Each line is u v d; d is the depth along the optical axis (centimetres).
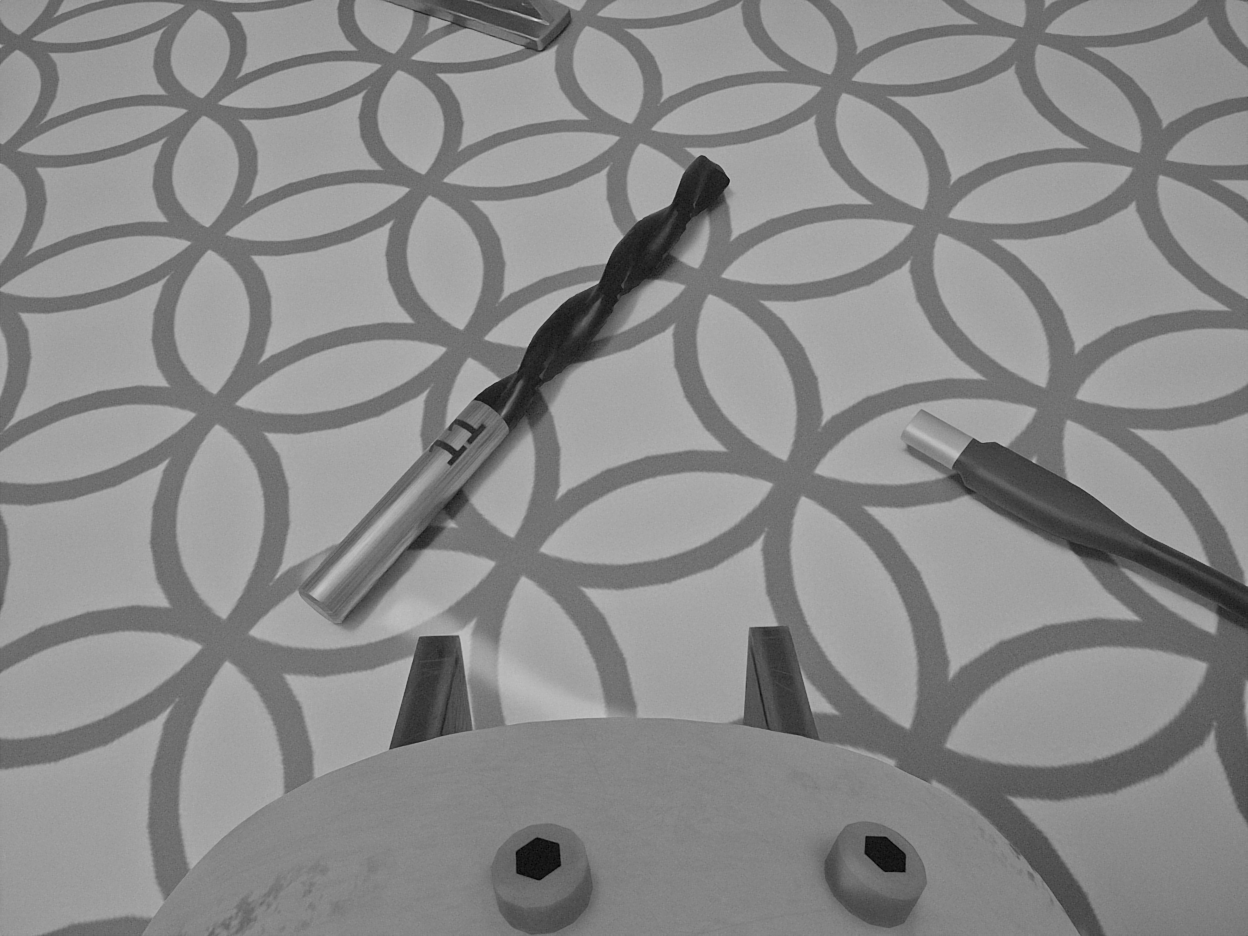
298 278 24.0
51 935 15.8
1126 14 27.4
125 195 26.4
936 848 6.1
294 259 24.4
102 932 15.8
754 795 6.1
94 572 19.7
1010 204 23.5
